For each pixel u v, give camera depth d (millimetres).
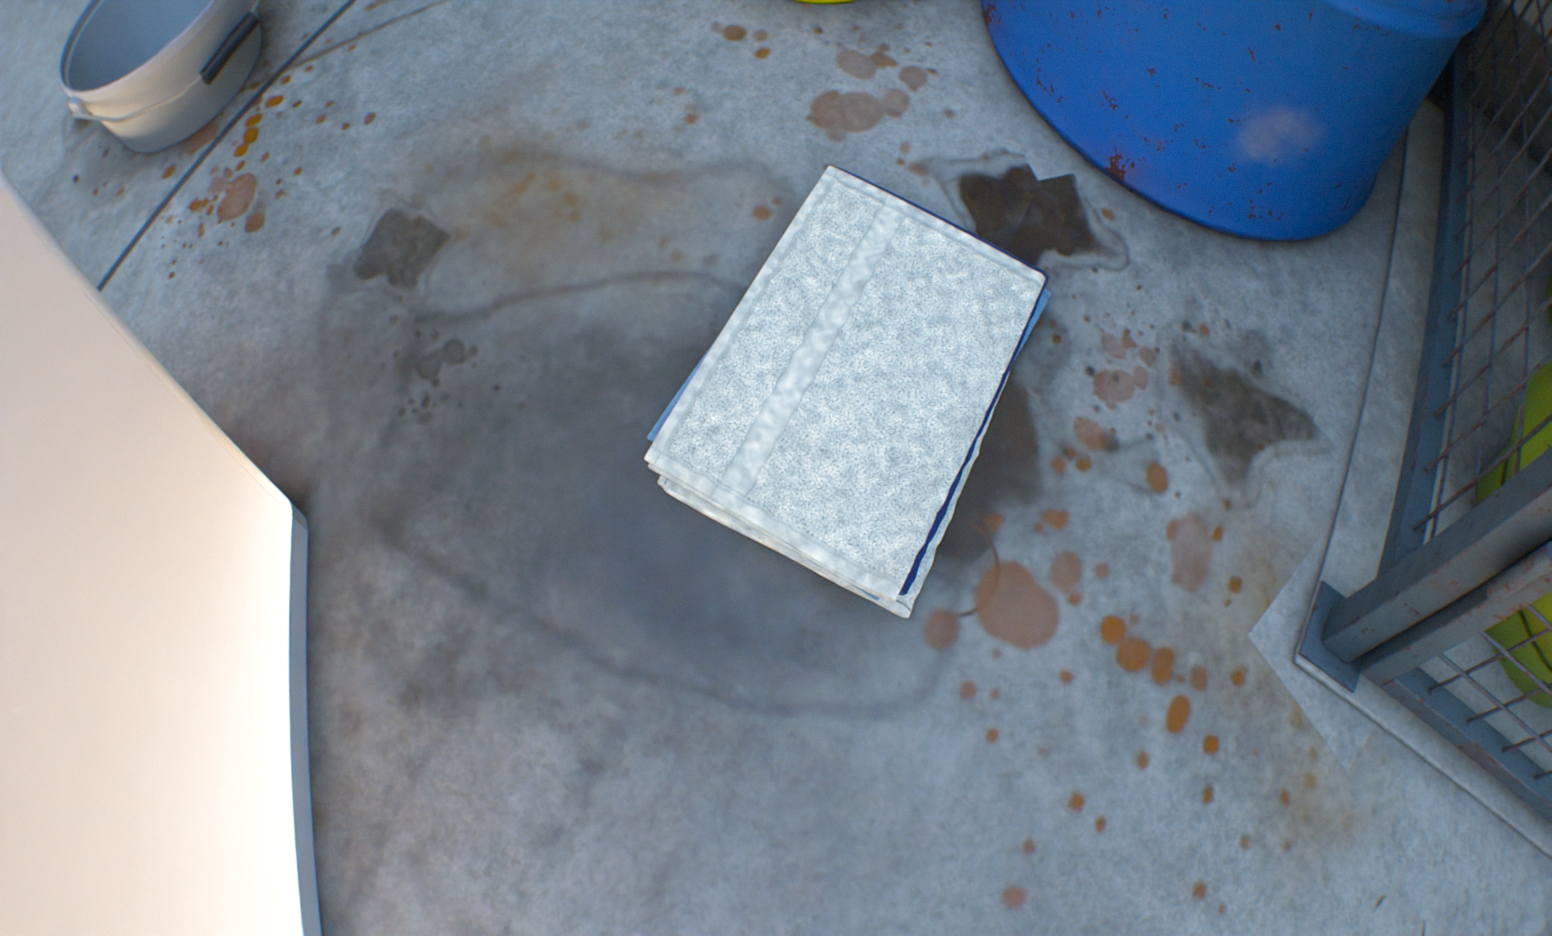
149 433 414
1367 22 499
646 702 591
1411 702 545
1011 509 644
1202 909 538
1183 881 546
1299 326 709
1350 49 531
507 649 602
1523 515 374
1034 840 560
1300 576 626
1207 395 680
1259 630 611
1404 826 551
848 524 607
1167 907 540
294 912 491
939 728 587
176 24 833
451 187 745
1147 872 550
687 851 557
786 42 809
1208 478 655
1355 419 677
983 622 614
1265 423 673
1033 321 683
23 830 255
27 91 844
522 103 780
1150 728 586
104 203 755
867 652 606
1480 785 551
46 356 318
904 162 756
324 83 801
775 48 806
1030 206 742
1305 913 532
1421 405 583
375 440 656
